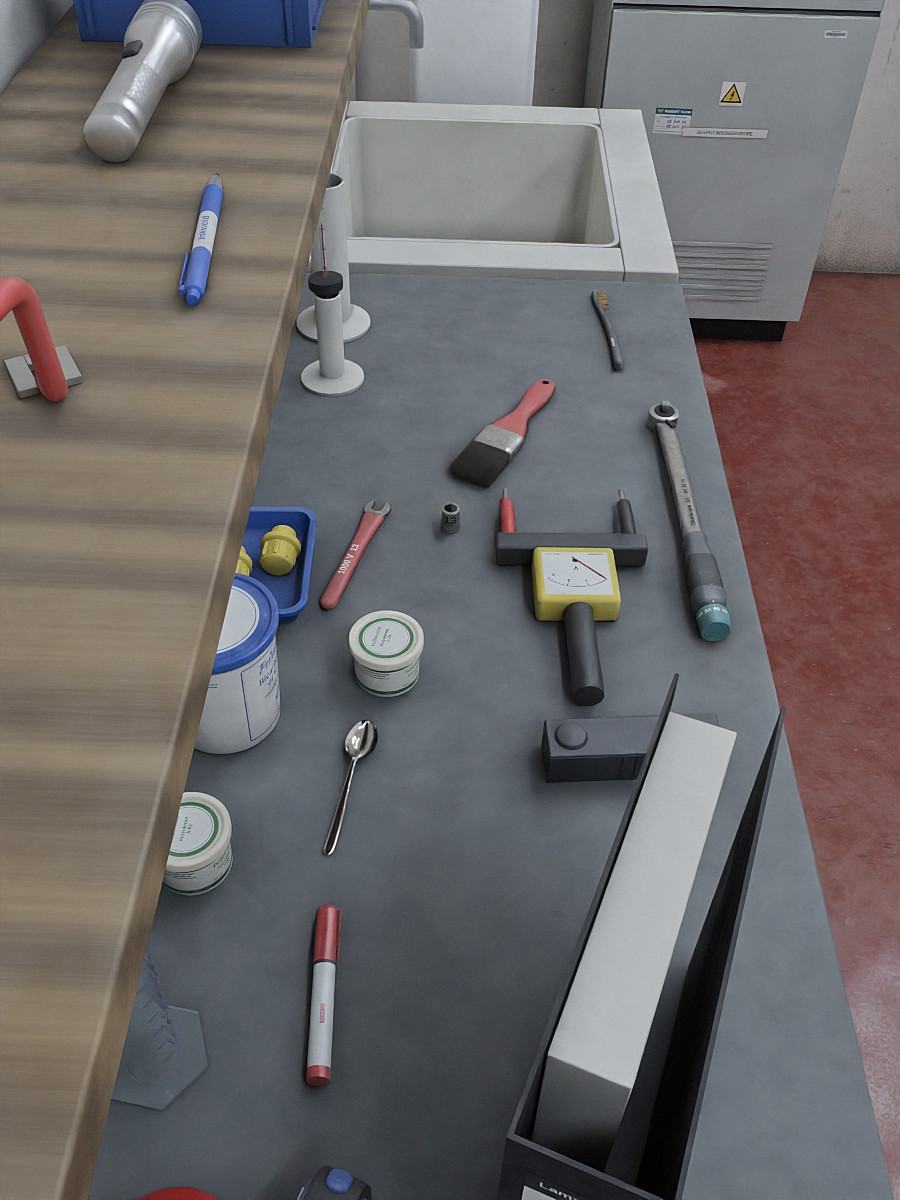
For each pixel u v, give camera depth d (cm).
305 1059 81.4
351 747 100.8
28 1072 28.6
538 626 112.6
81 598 40.6
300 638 110.7
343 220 140.3
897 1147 160.1
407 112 202.7
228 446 47.1
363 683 105.4
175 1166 76.1
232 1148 76.9
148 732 36.3
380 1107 79.1
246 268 57.6
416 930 88.8
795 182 273.5
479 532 122.4
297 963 86.6
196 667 38.8
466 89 219.4
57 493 44.7
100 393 49.6
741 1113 79.3
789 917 90.2
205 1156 76.5
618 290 159.7
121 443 47.1
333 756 100.6
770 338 310.0
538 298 157.7
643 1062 81.7
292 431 134.6
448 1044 82.4
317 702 105.0
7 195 62.8
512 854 93.8
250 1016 83.5
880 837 196.8
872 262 336.2
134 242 59.3
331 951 85.6
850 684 221.9
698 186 274.9
